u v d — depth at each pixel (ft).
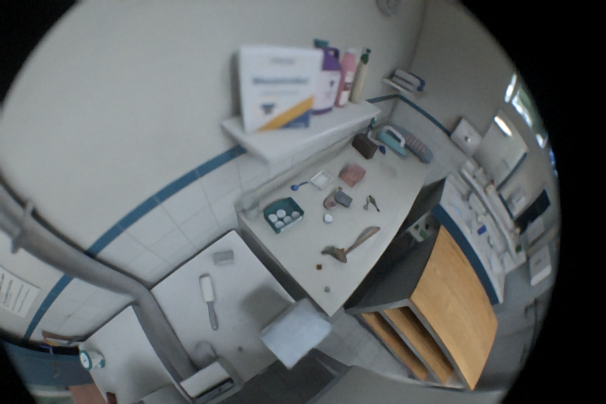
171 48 0.698
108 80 0.567
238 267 2.545
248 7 0.679
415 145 3.756
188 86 1.027
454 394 0.280
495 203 2.381
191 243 2.554
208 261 2.570
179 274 2.450
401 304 2.429
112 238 1.424
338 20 1.062
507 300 1.558
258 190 2.714
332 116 1.603
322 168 3.303
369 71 2.157
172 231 2.080
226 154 1.840
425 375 2.695
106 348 1.687
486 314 1.630
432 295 2.102
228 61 1.046
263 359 1.940
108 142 0.877
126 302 2.255
